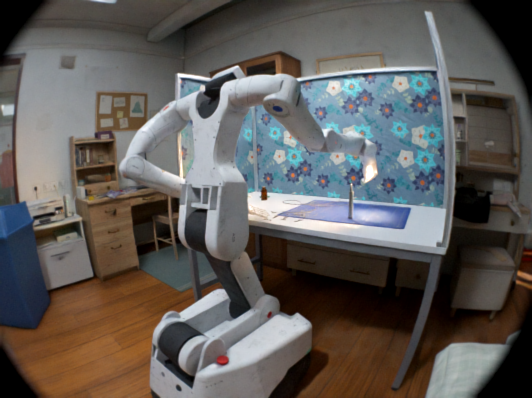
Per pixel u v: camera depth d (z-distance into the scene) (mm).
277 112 759
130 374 1033
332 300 1788
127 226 2250
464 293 1164
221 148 831
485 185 1421
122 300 1792
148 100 2897
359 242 910
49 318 1350
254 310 985
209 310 1004
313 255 1993
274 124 1890
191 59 3116
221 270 943
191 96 890
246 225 884
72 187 2246
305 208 1406
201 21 2906
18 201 1757
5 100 3141
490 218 1138
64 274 1841
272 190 2000
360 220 1111
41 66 1715
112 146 2483
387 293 1769
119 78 2530
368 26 1754
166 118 928
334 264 1893
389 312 1521
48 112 1926
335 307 1691
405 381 890
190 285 2102
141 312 1656
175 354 739
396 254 832
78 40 1979
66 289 1829
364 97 1439
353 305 1685
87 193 2079
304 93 1692
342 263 1851
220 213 789
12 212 1166
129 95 2676
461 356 382
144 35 2646
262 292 1044
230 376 734
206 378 699
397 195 1421
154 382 839
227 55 2741
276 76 719
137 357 1181
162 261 2607
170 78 3092
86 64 2154
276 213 1332
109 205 2091
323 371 1097
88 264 2048
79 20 1851
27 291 1199
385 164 1440
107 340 1282
